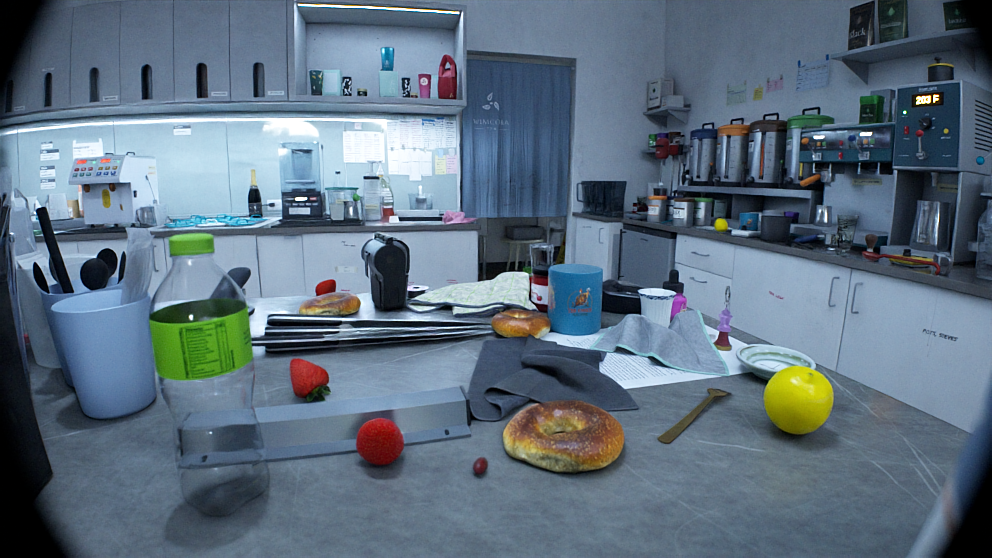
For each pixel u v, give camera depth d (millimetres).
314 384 482
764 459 386
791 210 2460
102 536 269
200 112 2886
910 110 1429
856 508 312
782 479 356
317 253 2398
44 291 456
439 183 3342
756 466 377
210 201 2997
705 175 2909
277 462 381
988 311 1037
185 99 2497
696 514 322
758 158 2409
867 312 1429
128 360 430
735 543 291
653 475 371
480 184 3485
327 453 394
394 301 833
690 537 299
